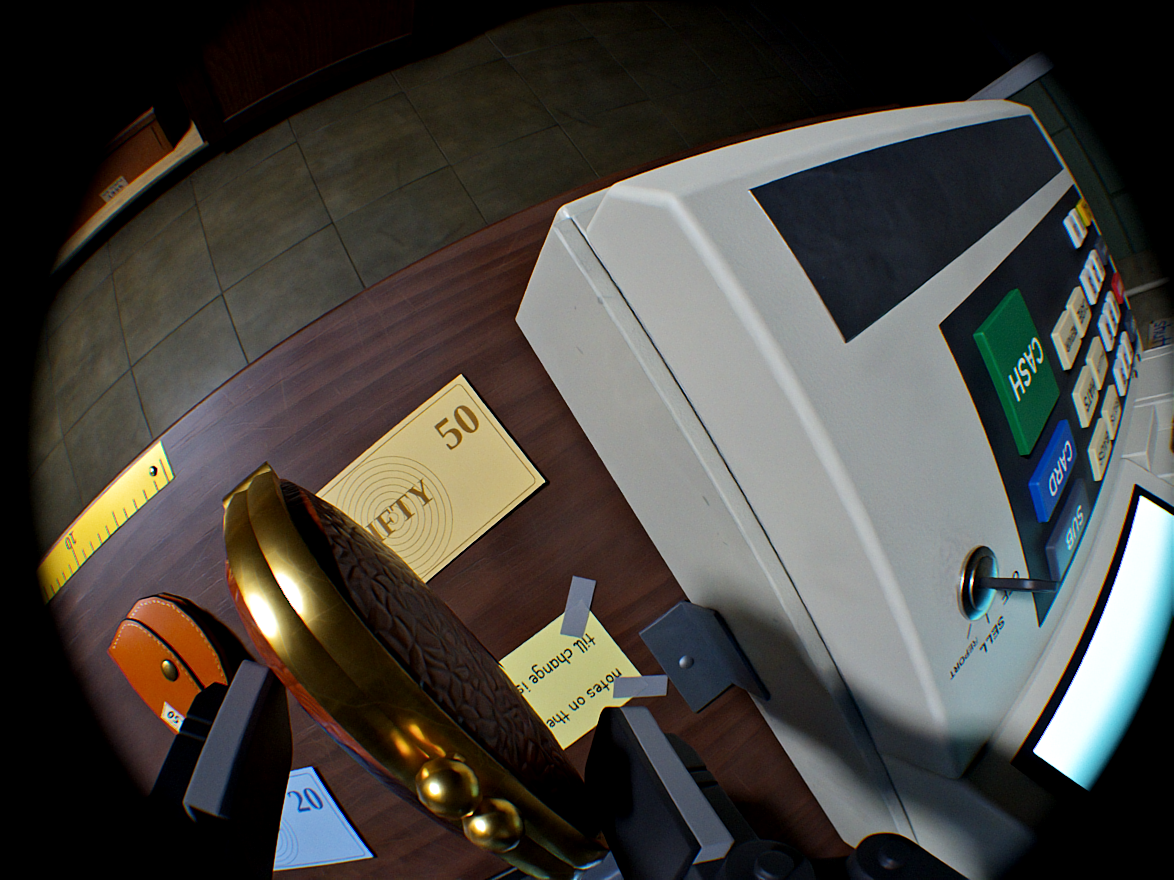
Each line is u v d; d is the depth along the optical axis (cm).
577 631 26.0
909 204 15.2
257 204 104.9
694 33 152.2
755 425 14.8
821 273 13.3
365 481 24.0
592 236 16.5
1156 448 19.6
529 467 26.2
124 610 18.6
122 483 19.4
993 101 24.4
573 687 25.6
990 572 13.8
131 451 89.3
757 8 166.9
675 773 6.8
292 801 20.0
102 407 86.7
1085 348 19.3
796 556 16.6
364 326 24.8
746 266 12.7
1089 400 17.9
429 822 22.4
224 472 21.8
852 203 14.2
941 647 13.4
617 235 15.2
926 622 13.3
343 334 24.4
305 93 108.1
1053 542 15.6
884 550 13.0
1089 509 16.9
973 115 19.2
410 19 100.5
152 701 16.9
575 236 17.2
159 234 94.8
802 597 18.1
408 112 119.0
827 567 15.2
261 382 22.9
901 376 13.9
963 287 15.6
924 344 14.4
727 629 24.1
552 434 26.9
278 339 104.7
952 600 13.7
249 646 21.1
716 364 14.8
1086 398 17.7
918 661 13.2
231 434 22.1
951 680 13.5
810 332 13.0
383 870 20.9
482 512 25.4
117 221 88.2
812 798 28.9
